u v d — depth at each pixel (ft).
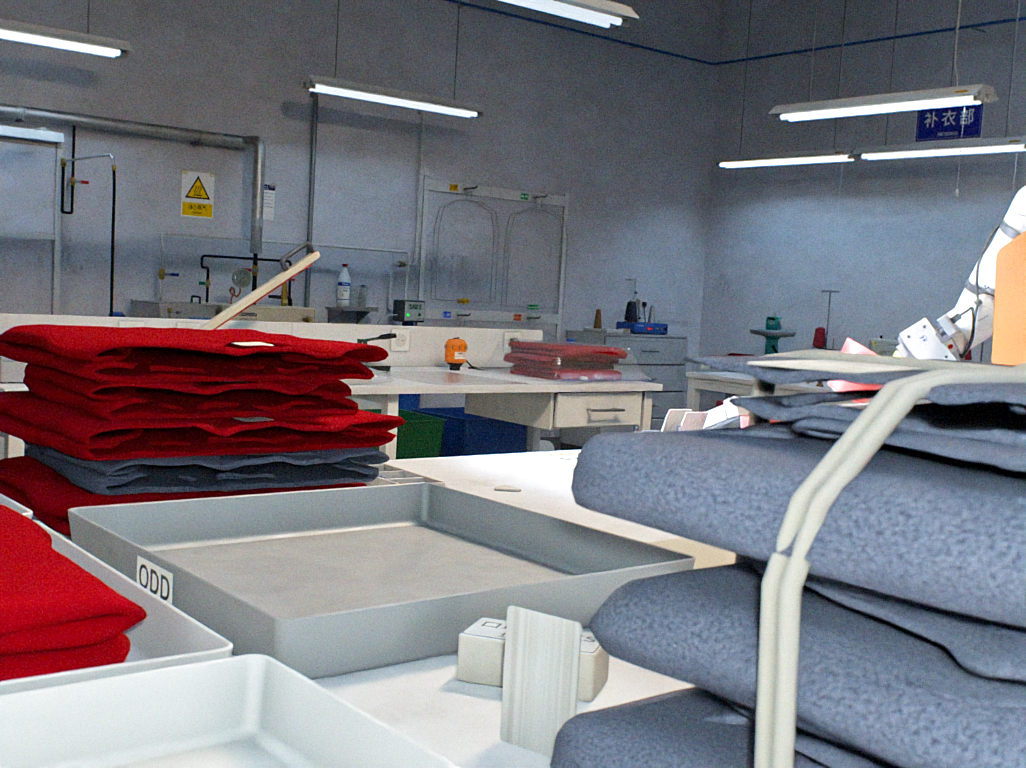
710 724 2.136
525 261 27.865
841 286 28.337
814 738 1.940
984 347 25.496
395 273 25.644
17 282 20.773
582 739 2.080
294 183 23.921
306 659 2.652
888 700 1.631
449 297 26.603
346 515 4.274
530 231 27.867
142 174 21.963
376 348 4.571
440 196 26.172
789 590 1.626
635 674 2.875
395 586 3.524
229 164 23.011
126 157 21.745
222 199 22.994
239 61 22.924
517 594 3.025
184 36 22.194
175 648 2.600
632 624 2.027
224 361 4.836
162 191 22.233
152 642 2.699
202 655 2.341
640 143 29.796
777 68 29.780
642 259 30.253
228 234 23.145
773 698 1.668
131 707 2.186
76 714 2.121
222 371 4.314
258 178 22.433
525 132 27.474
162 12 21.888
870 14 27.654
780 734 1.652
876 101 19.452
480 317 27.123
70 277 21.335
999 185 25.202
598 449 1.980
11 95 20.398
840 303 28.363
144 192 22.021
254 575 3.557
